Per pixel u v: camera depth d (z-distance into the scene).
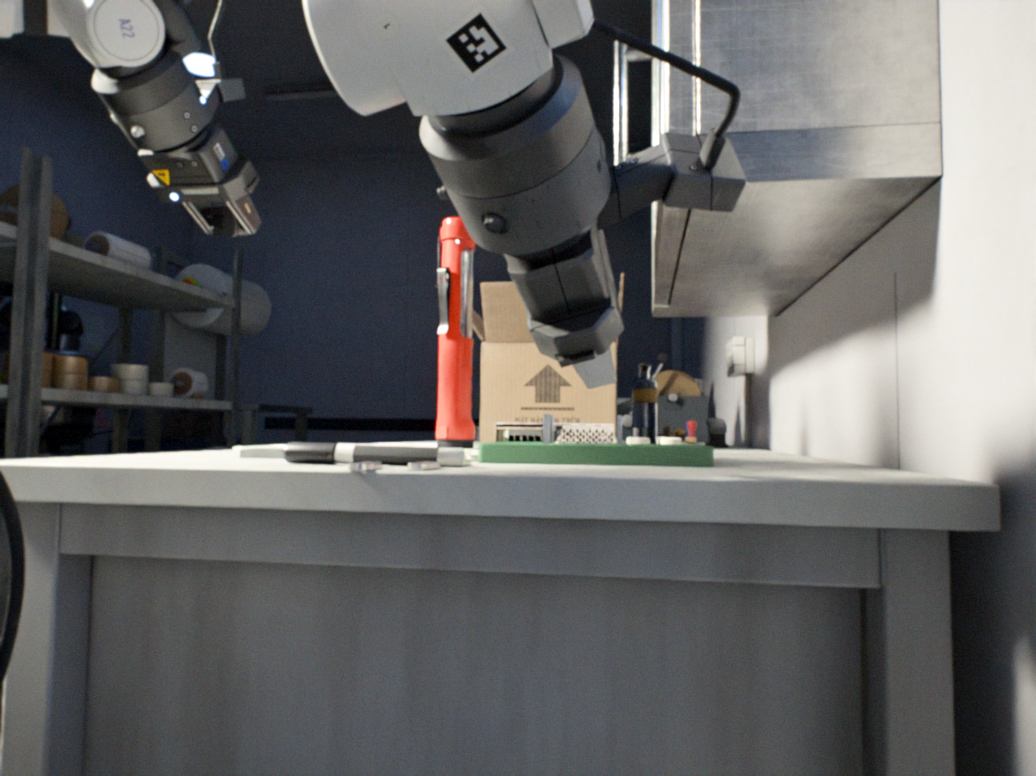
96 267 2.154
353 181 5.834
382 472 0.516
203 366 3.399
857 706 0.516
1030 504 0.438
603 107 4.917
